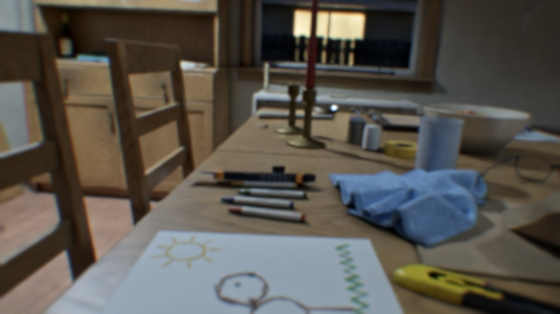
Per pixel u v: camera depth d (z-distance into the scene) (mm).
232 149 759
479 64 2613
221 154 715
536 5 2507
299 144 805
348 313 279
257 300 288
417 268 327
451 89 2662
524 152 892
